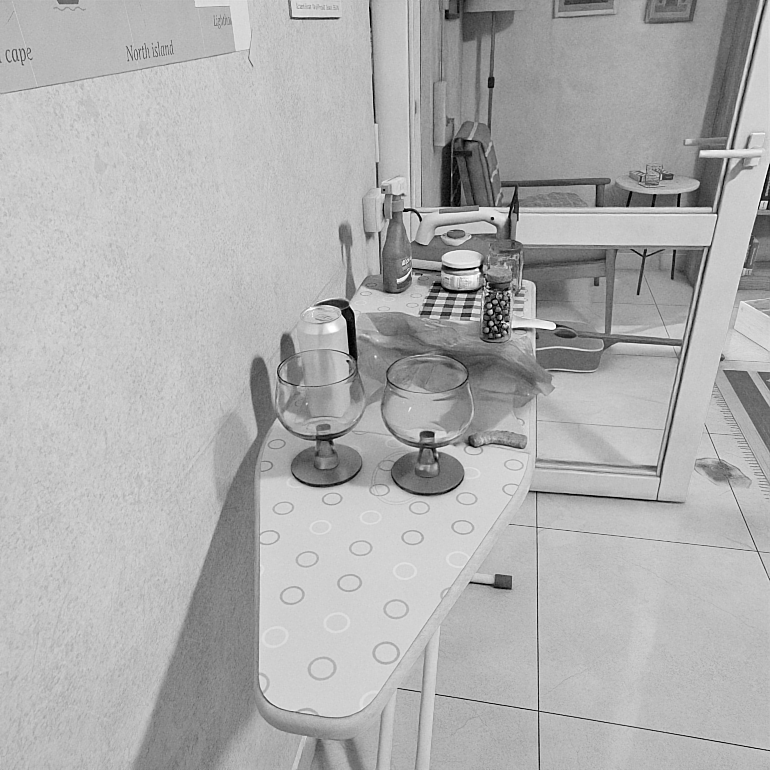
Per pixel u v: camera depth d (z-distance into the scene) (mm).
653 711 1456
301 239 1123
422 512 754
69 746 596
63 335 547
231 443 893
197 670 839
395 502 771
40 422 528
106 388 610
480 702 1486
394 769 1363
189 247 745
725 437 2348
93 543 607
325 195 1244
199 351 784
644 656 1576
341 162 1337
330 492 792
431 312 1255
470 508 757
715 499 2059
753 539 1904
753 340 2987
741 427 2392
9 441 497
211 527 849
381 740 1192
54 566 557
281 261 1035
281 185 1014
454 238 1443
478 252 1423
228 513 899
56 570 560
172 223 705
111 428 621
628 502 2060
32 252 508
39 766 559
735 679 1519
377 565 684
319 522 746
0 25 465
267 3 920
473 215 1417
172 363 724
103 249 592
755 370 2760
